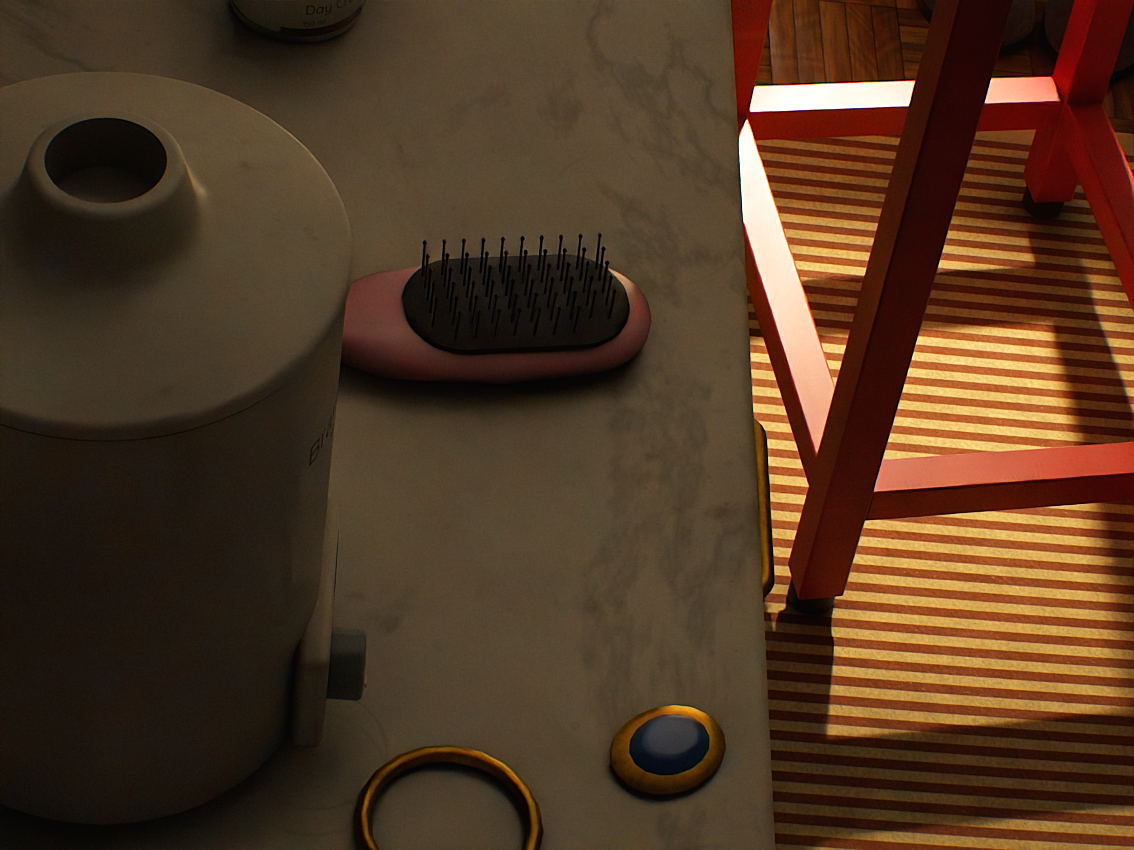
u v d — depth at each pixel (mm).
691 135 1369
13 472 944
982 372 2506
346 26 1384
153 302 949
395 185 1326
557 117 1367
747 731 1157
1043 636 2331
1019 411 2482
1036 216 2632
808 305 2340
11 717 1039
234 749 1079
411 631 1169
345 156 1334
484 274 1259
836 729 2250
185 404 933
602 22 1413
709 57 1405
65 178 971
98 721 1034
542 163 1346
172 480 951
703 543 1215
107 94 1015
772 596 2326
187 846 1093
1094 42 2483
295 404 968
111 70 1353
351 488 1212
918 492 2231
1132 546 2401
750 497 1234
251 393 941
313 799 1113
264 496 986
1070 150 2529
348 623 1168
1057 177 2596
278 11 1364
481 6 1410
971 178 2658
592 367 1253
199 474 955
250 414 949
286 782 1117
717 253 1322
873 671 2289
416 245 1304
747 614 1194
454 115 1360
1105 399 2503
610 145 1359
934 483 2235
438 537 1201
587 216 1328
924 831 2198
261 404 950
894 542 2375
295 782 1117
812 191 2622
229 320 952
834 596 2303
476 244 1308
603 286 1265
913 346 2105
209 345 945
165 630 1006
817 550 2257
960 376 2500
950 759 2244
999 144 2692
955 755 2246
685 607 1193
